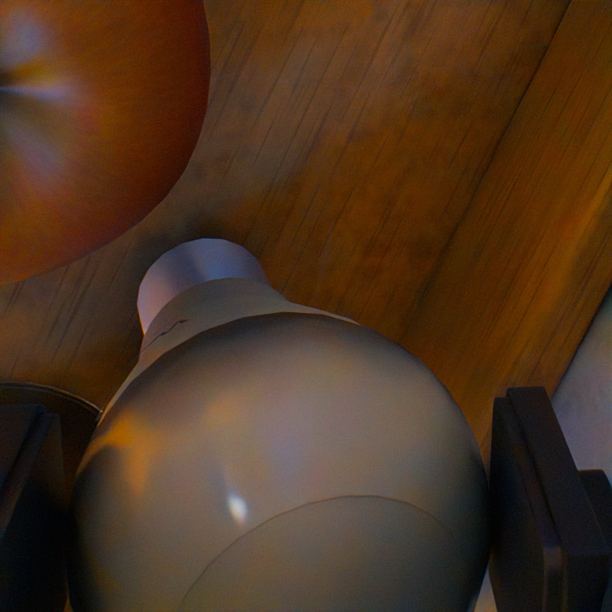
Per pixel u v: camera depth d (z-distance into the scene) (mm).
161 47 153
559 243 212
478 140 245
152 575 131
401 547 135
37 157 148
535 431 145
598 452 204
